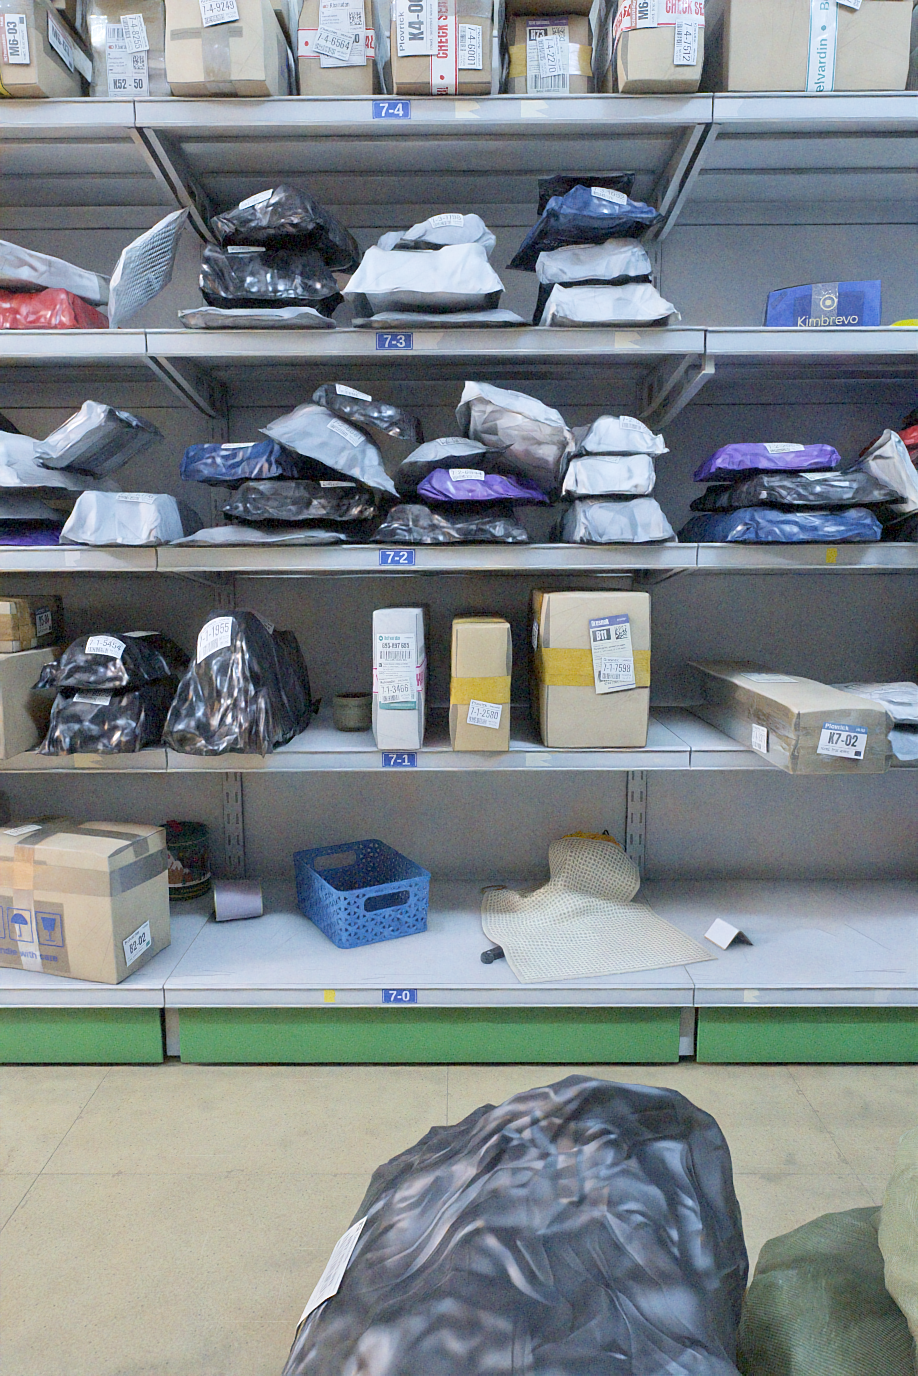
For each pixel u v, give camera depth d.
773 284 1.857
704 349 1.486
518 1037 1.567
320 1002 1.541
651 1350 0.667
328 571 1.946
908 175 1.672
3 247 1.414
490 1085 1.527
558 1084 0.858
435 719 1.821
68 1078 1.553
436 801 2.018
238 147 1.547
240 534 1.505
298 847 2.035
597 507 1.484
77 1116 1.447
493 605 1.955
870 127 1.511
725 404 1.908
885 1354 0.851
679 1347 0.675
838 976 1.554
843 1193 1.265
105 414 1.408
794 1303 0.910
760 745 1.452
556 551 1.502
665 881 2.014
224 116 1.410
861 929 1.750
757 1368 0.888
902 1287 0.802
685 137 1.527
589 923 1.751
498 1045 1.569
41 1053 1.576
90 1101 1.486
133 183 1.693
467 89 1.387
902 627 1.956
